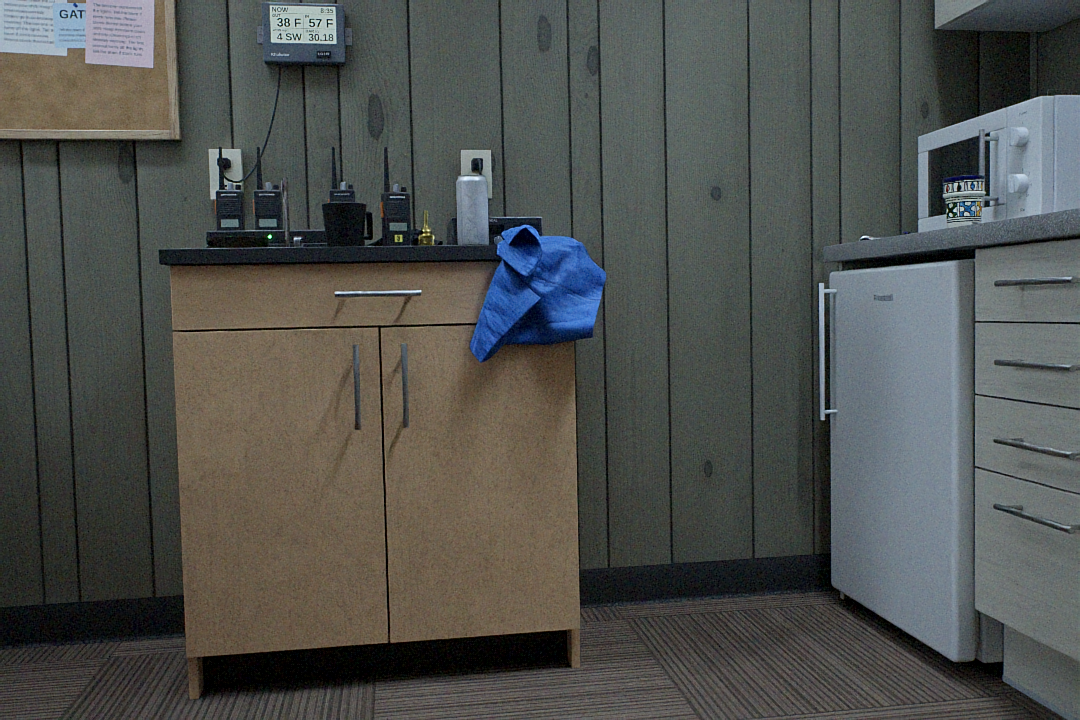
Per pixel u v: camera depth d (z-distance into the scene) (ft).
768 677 6.441
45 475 7.326
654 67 7.898
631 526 8.063
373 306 6.279
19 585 7.336
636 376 8.005
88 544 7.399
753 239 8.102
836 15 8.117
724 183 8.040
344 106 7.531
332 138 7.530
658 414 8.050
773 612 7.794
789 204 8.136
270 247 6.119
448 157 7.676
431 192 7.669
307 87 7.481
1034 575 5.637
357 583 6.353
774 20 8.036
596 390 7.957
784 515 8.269
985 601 6.117
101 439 7.376
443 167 7.674
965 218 6.567
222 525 6.200
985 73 8.352
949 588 6.283
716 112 7.998
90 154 7.262
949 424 6.226
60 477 7.343
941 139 7.496
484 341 6.229
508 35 7.701
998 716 5.761
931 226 7.671
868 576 7.364
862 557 7.450
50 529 7.351
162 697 6.331
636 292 7.969
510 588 6.514
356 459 6.312
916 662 6.649
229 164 7.293
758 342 8.154
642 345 7.999
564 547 6.558
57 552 7.367
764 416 8.196
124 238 7.328
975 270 6.117
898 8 8.199
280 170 7.481
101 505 7.400
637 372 8.004
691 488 8.127
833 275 7.795
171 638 7.489
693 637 7.249
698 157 7.993
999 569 5.964
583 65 7.806
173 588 7.513
